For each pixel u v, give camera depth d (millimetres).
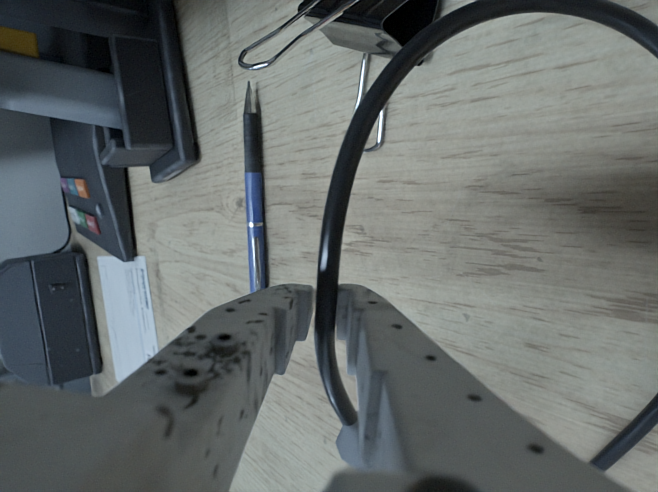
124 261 538
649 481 127
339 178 86
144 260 520
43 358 806
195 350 64
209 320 73
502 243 154
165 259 460
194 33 329
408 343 70
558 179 136
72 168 642
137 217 523
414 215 184
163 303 487
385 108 188
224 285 348
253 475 354
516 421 53
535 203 143
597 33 122
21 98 309
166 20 339
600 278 130
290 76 240
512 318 155
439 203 173
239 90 287
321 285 89
